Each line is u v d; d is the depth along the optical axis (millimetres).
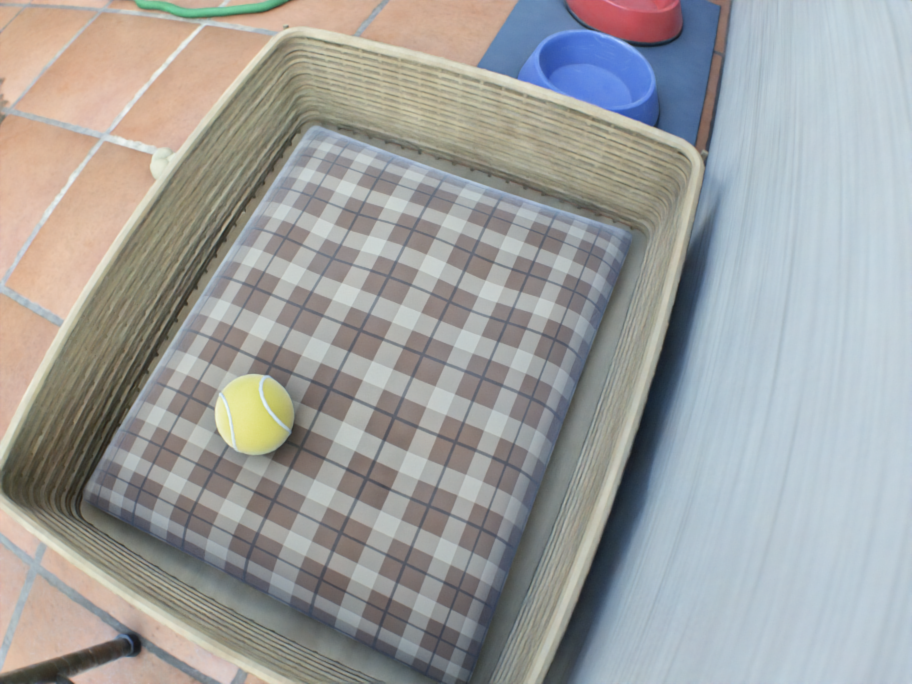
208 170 607
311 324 584
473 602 493
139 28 854
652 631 318
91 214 707
